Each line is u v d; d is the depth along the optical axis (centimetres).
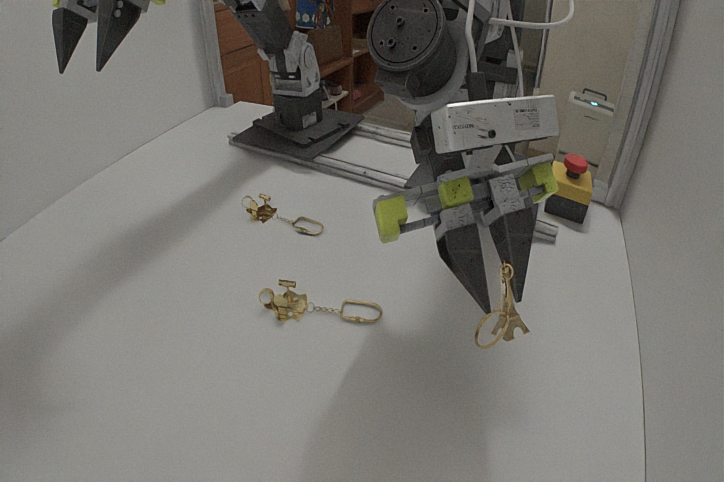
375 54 22.6
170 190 59.0
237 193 57.5
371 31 22.9
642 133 45.7
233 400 30.8
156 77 73.5
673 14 35.6
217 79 87.5
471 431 28.4
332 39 207.9
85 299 39.2
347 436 28.5
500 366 33.2
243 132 69.9
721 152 23.1
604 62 171.7
